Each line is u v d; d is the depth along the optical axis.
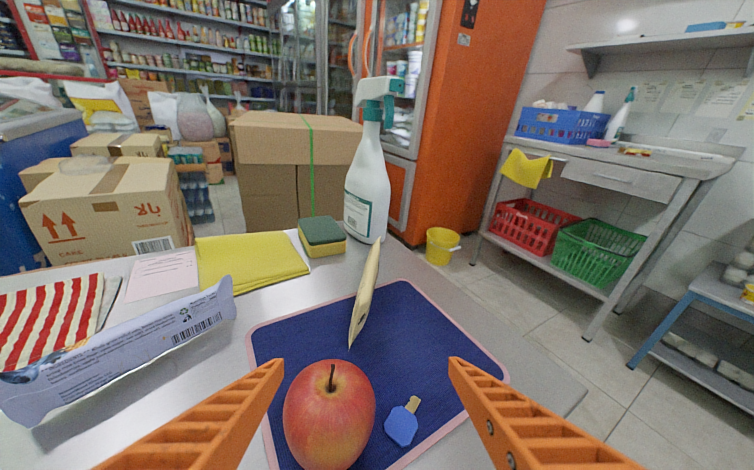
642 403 1.015
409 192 1.721
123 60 3.490
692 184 0.904
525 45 1.564
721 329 1.187
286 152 1.174
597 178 1.120
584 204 1.550
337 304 0.328
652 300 1.368
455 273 1.701
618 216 1.427
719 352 1.110
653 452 0.866
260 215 1.275
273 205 1.273
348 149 1.249
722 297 0.905
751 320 0.854
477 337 0.303
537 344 1.233
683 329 1.219
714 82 1.087
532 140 1.310
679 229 1.212
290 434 0.159
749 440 0.925
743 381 0.976
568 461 0.068
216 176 2.792
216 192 2.643
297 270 0.379
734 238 1.113
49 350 0.238
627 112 1.231
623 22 1.282
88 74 3.263
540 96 1.648
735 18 1.021
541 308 1.463
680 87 1.165
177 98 2.749
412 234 1.814
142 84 2.689
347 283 0.371
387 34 1.777
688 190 0.914
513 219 1.552
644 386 1.084
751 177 1.052
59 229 0.662
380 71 1.883
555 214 1.612
